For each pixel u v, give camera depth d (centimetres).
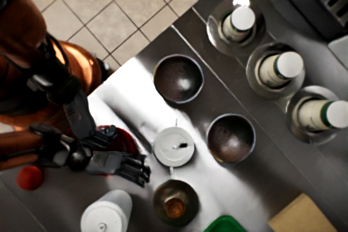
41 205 90.2
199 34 91.2
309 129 90.9
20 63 46.4
